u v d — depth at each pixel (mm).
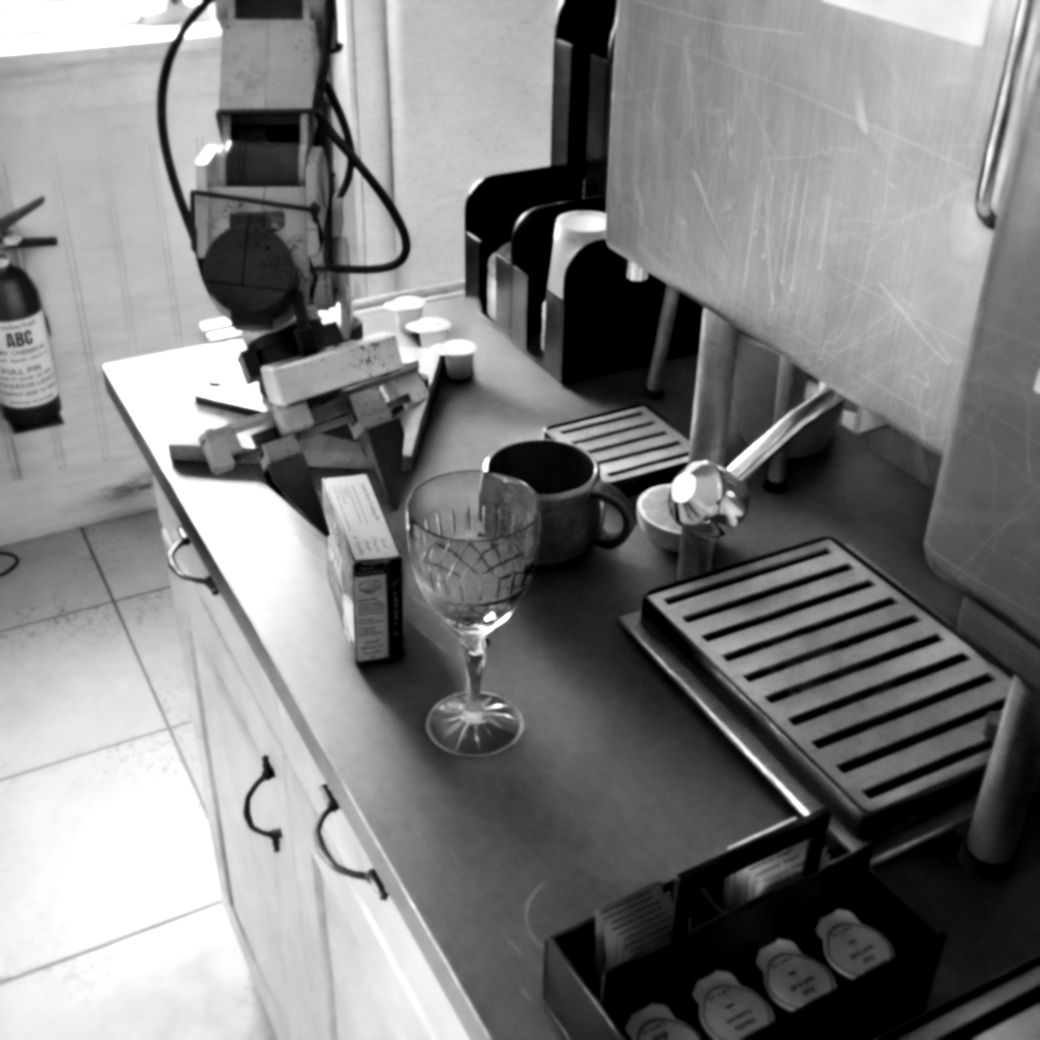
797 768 775
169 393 1228
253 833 1342
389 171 2489
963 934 704
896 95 557
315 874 1104
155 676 2286
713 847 754
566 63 1294
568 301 1207
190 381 1249
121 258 2458
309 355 842
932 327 572
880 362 607
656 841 758
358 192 2487
